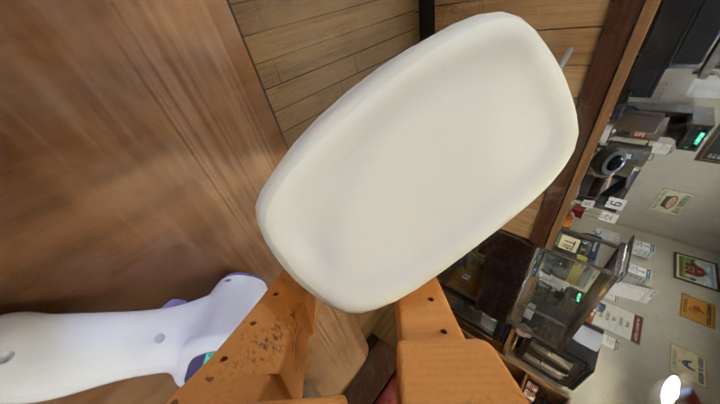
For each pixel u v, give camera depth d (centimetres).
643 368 267.7
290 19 91.9
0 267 13.1
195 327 16.2
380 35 125.3
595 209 414.4
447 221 5.2
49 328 13.0
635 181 359.7
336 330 39.6
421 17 140.6
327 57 107.8
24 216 13.1
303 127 110.3
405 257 5.3
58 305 15.2
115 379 14.0
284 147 22.8
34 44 11.7
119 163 15.1
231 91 18.2
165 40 14.9
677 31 102.5
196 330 15.9
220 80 17.5
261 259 24.9
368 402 191.2
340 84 117.3
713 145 292.5
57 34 12.1
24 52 11.6
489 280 223.7
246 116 19.6
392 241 5.2
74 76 12.9
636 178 357.1
